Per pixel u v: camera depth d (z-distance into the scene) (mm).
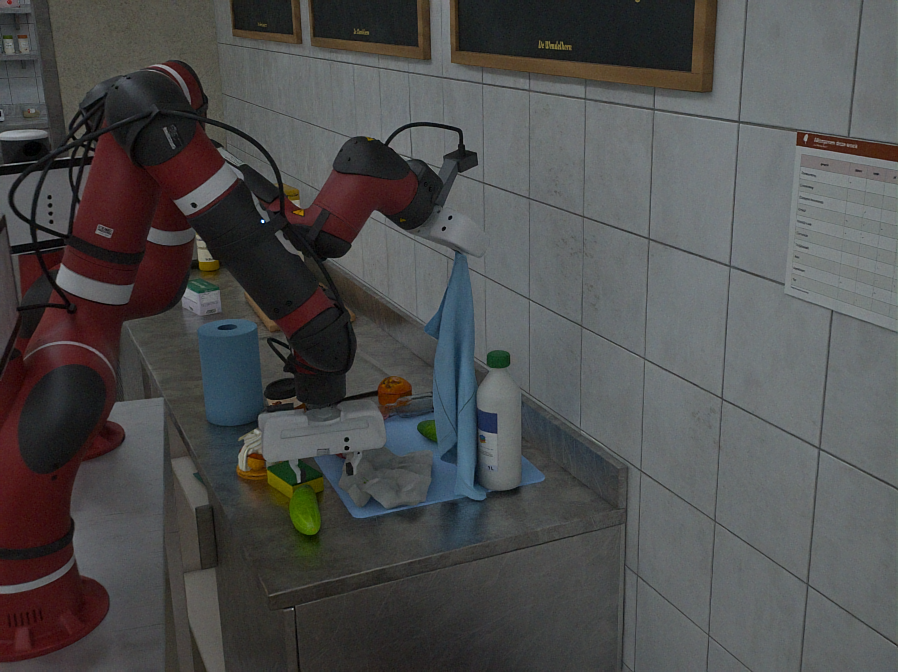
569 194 1874
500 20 1992
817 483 1394
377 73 2667
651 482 1765
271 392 2100
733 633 1615
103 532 1749
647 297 1695
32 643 1432
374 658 1716
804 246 1344
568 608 1854
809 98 1305
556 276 1962
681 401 1650
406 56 2421
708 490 1619
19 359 1391
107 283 1546
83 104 1664
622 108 1682
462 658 1789
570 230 1889
